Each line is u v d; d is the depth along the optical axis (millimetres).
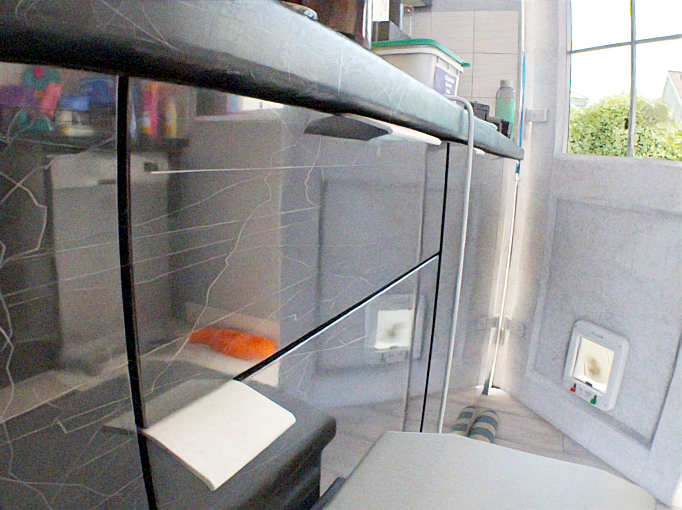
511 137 1421
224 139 204
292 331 282
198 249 199
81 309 148
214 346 217
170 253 184
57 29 107
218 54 164
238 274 227
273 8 188
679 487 1067
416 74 590
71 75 131
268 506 281
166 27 139
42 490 135
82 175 142
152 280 177
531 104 1538
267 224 244
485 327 1204
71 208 140
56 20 105
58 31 108
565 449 1322
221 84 214
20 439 128
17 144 119
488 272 1098
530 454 342
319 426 336
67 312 143
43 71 122
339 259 329
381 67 302
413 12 1577
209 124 194
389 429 506
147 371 179
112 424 164
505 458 337
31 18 98
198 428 194
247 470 254
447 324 715
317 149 280
